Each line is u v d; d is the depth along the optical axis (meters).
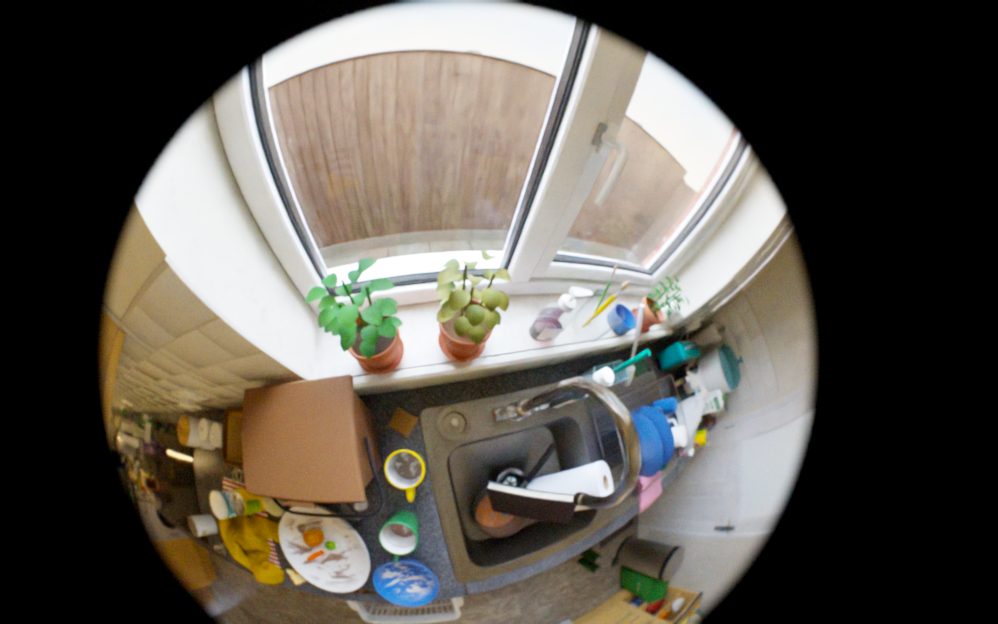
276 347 0.262
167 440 0.256
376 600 0.277
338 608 0.626
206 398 0.293
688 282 0.440
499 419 0.468
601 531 0.400
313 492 0.228
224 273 0.138
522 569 0.356
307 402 0.284
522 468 0.630
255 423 0.251
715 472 0.509
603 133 0.132
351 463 0.258
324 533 0.335
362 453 0.302
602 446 0.520
